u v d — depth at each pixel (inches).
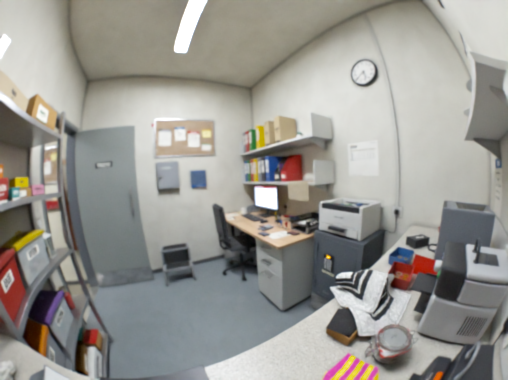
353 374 8.59
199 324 52.92
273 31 55.67
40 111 14.84
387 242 48.86
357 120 53.26
